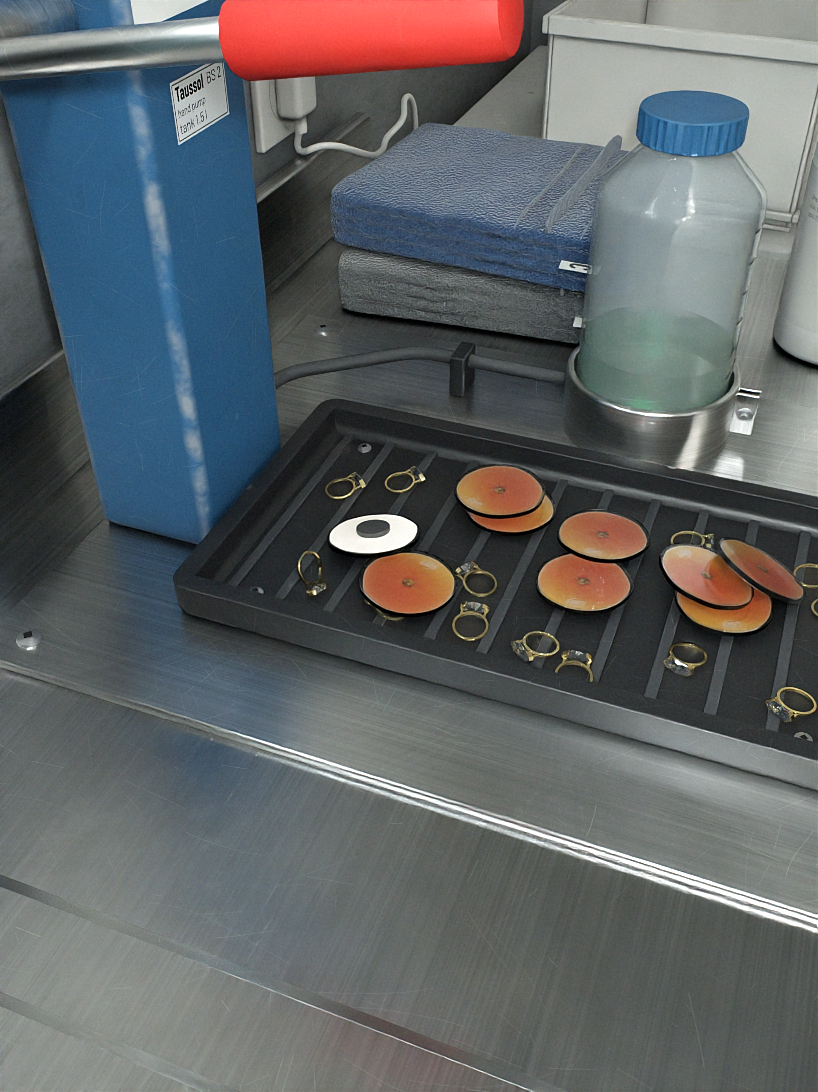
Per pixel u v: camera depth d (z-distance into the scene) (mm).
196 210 542
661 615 593
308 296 922
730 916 464
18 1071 414
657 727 516
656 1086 409
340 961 448
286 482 682
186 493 621
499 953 451
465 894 472
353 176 875
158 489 628
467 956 450
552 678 531
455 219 821
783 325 831
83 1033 425
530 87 1405
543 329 853
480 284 846
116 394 593
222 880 478
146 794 515
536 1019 429
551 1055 418
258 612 575
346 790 516
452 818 503
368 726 539
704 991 438
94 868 484
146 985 441
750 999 435
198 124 525
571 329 843
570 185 852
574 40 1024
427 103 1257
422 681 563
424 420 714
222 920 463
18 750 536
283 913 466
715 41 967
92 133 497
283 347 840
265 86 886
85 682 564
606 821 494
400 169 884
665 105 618
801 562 625
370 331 860
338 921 462
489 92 1390
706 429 697
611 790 508
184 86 507
